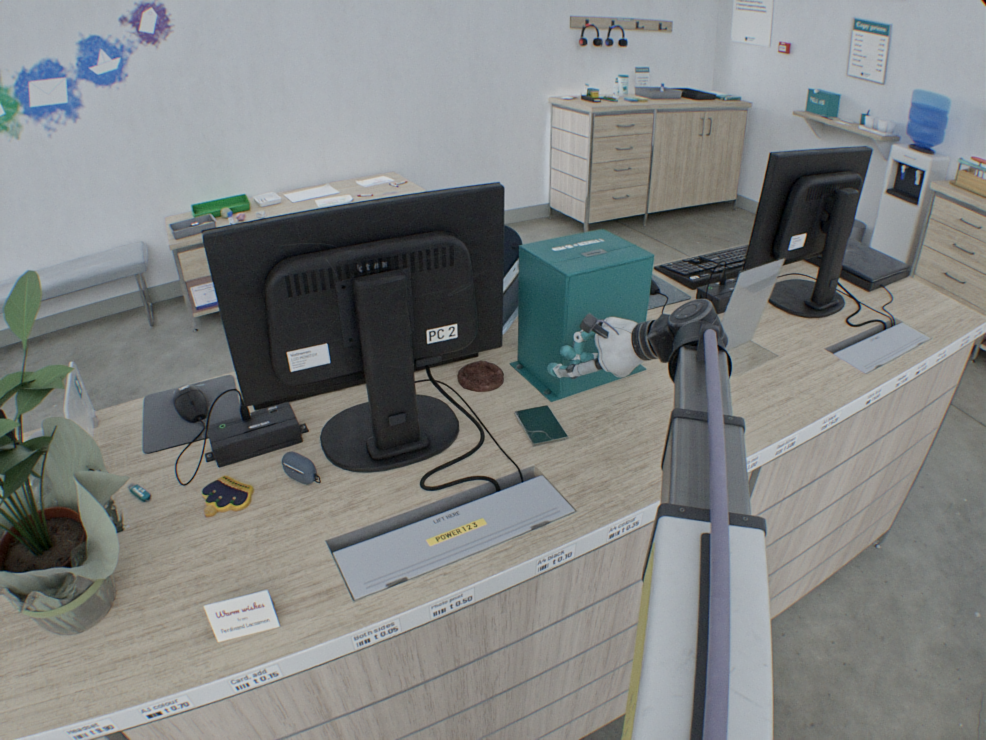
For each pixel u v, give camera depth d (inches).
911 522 80.04
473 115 161.56
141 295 129.36
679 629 16.31
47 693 24.57
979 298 111.67
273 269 32.97
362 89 144.32
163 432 42.02
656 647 15.88
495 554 33.06
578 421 42.70
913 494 84.86
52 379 23.97
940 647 61.85
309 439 41.50
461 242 36.10
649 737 13.67
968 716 53.12
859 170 54.19
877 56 135.65
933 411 59.76
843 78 148.56
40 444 24.68
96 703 24.53
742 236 176.97
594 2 158.86
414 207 34.92
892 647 63.20
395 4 136.38
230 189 141.76
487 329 41.79
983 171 106.08
